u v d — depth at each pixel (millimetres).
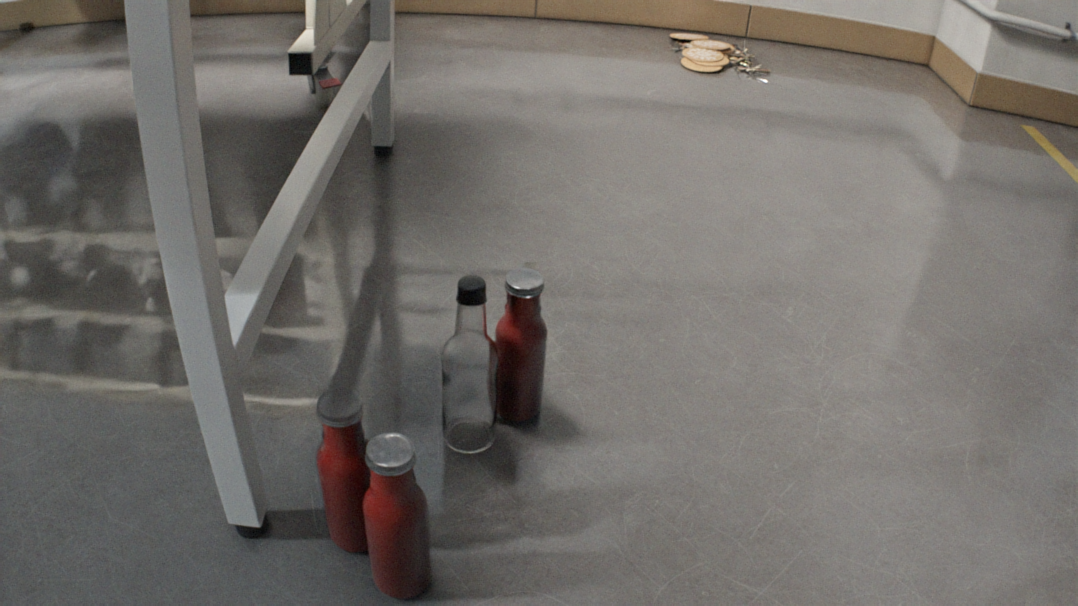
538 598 763
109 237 1209
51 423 877
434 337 1070
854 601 769
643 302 1163
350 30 2050
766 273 1246
